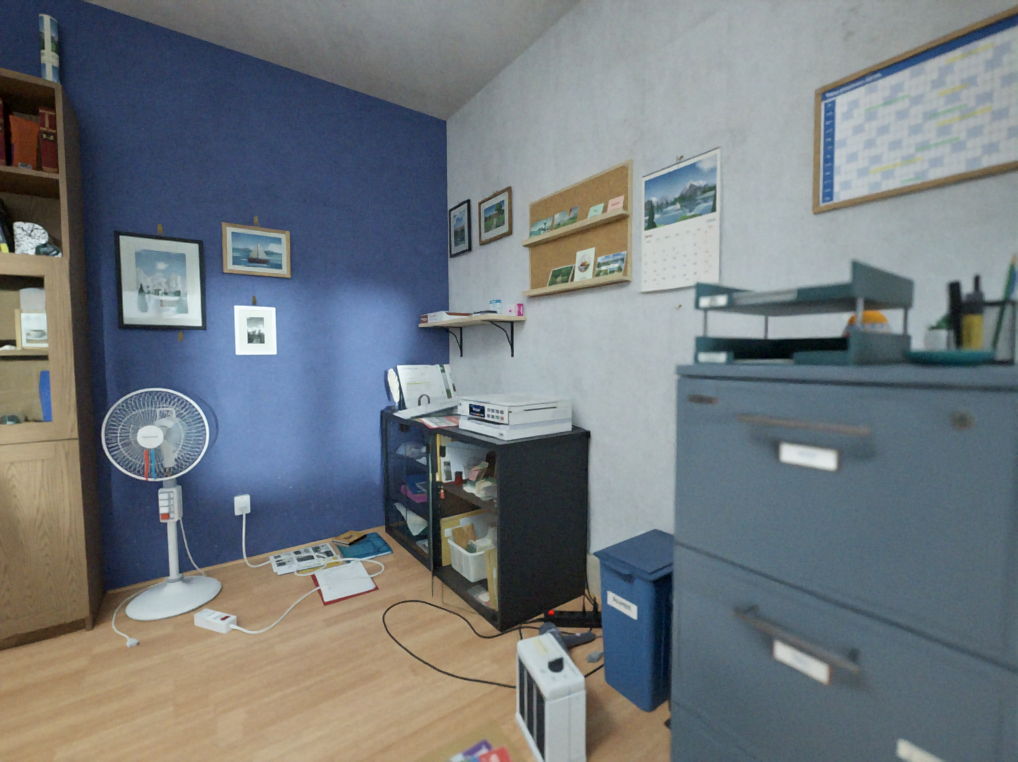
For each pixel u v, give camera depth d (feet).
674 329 5.177
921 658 1.923
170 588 6.165
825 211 3.908
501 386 8.067
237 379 7.306
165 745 3.904
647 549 4.632
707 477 2.705
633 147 5.544
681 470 2.847
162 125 6.604
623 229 5.670
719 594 2.668
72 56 6.001
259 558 7.547
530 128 7.142
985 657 1.785
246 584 6.687
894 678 2.001
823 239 3.936
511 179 7.599
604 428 6.106
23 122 5.183
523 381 7.535
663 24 5.136
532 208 7.115
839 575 2.163
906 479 1.946
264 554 7.618
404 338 8.989
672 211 5.056
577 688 3.624
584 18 6.119
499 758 2.710
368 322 8.547
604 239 5.931
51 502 5.277
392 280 8.795
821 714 2.245
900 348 2.673
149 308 6.554
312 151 7.841
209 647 5.235
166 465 6.120
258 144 7.349
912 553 1.937
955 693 1.837
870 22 3.601
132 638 5.332
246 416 7.403
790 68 4.091
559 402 6.072
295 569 7.083
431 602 6.183
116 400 6.421
